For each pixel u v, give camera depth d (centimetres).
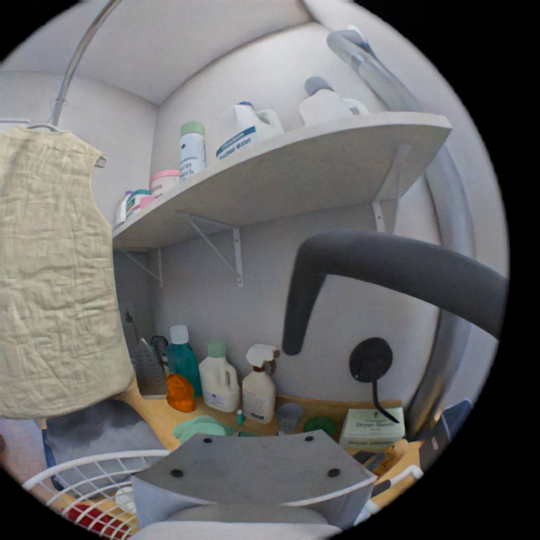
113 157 68.4
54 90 27.1
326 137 11.8
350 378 28.5
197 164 32.7
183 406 41.8
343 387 29.3
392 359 20.2
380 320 25.6
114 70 45.0
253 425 34.7
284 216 41.2
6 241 12.4
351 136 10.4
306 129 12.5
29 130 12.0
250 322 48.6
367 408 21.7
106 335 26.5
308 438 6.1
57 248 20.7
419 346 16.6
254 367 38.8
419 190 16.8
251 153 16.9
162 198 28.1
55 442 11.5
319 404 31.4
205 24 24.7
